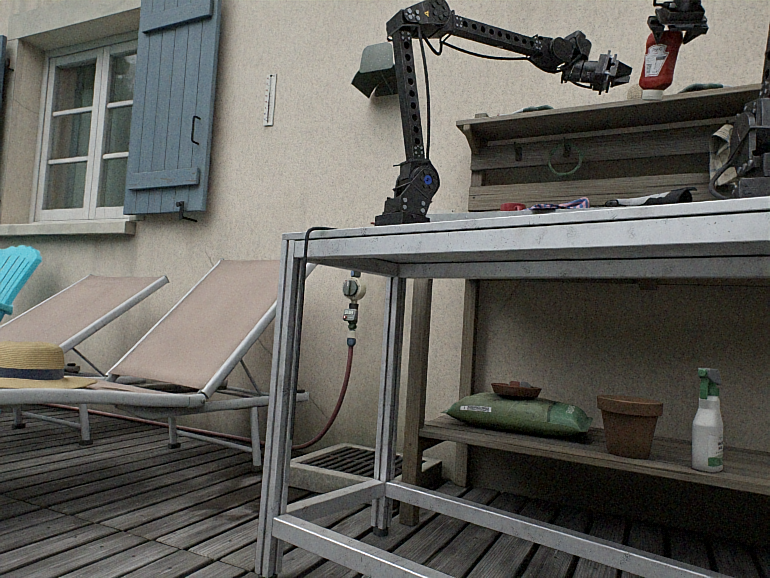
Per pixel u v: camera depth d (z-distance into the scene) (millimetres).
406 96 1259
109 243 2961
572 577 1331
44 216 3483
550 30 2009
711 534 1663
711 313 1710
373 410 2186
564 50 1485
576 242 810
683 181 1699
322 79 2440
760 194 819
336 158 2370
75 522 1422
